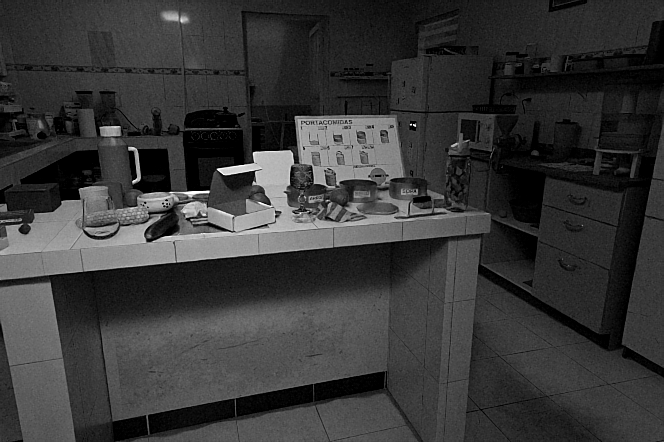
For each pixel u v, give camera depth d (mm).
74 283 1393
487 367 2267
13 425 1680
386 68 5123
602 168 2563
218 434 1827
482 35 3871
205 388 1856
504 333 2587
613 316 2391
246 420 1902
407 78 3735
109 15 4268
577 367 2276
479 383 2143
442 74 3545
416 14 4915
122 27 4319
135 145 4110
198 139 4284
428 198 1422
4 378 1630
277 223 1356
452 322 1571
